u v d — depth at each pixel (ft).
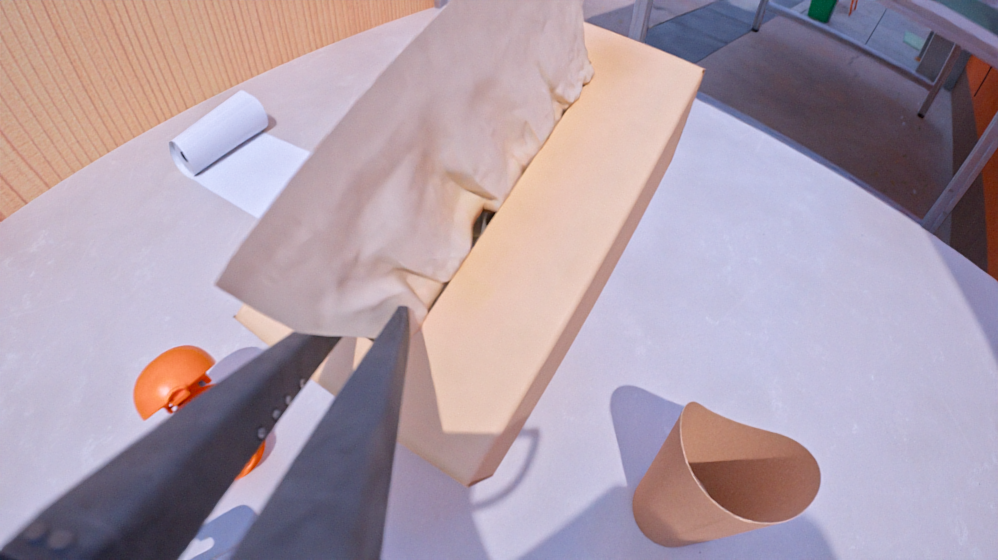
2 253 1.393
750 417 1.128
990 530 0.868
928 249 1.575
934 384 1.177
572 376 1.200
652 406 1.150
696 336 1.285
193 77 1.931
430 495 0.999
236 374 0.374
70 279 1.329
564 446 1.082
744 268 1.455
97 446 0.991
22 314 1.225
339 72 2.186
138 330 1.222
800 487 0.685
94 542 0.177
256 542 0.193
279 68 2.232
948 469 0.999
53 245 1.426
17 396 1.044
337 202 0.425
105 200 1.583
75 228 1.483
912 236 1.618
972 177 3.434
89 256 1.397
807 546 0.911
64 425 1.013
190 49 1.842
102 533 0.184
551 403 1.151
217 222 1.510
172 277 1.352
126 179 1.664
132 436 1.022
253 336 1.235
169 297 1.303
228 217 1.526
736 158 1.848
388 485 0.302
